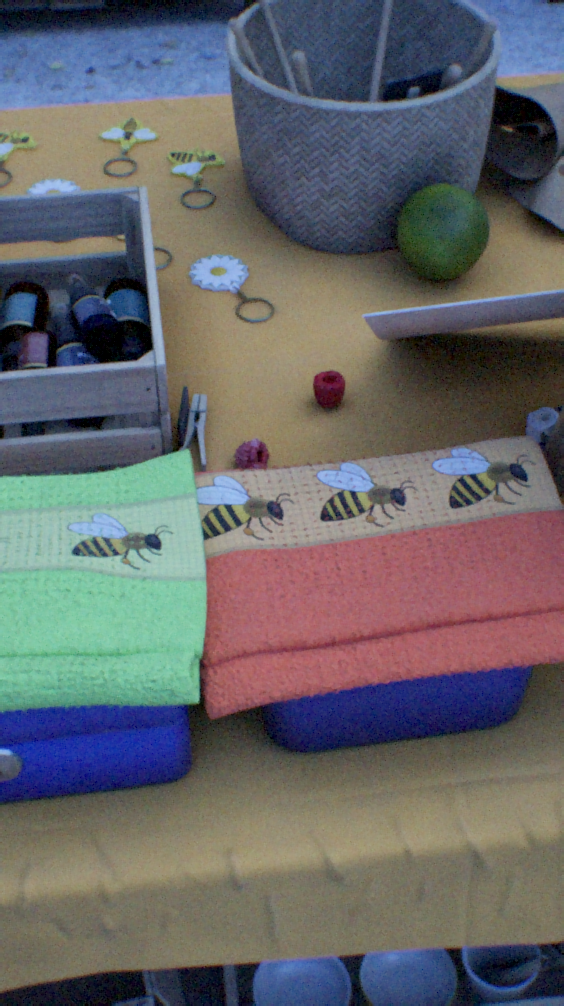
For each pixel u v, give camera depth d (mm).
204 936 786
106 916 763
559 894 799
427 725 796
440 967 1277
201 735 811
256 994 1247
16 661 707
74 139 1278
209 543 787
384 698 770
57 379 907
